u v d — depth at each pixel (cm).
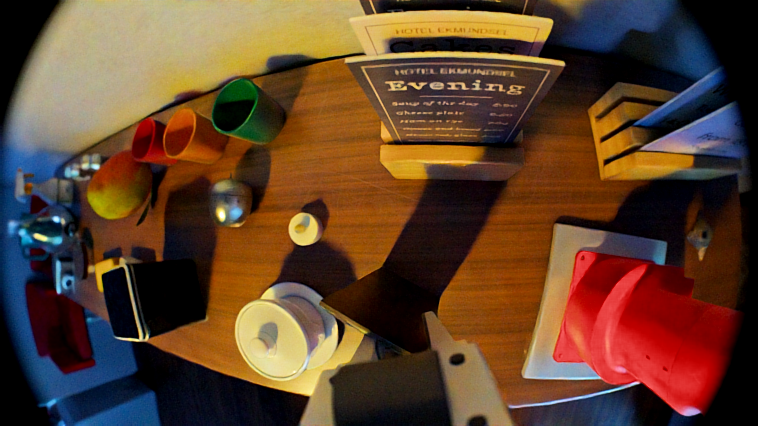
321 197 35.5
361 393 7.6
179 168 41.9
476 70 12.0
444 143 24.6
